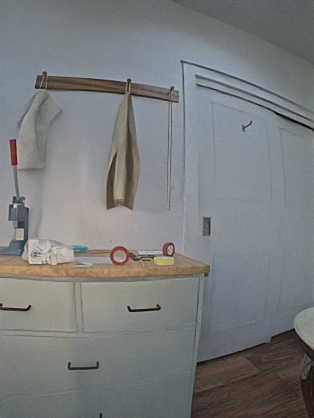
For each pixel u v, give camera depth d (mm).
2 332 532
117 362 634
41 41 969
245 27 1371
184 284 707
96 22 1060
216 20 1324
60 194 1010
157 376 672
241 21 1327
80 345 602
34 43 958
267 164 1415
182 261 784
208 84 1278
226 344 1295
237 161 1334
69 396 581
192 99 1208
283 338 1437
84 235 1040
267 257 1395
